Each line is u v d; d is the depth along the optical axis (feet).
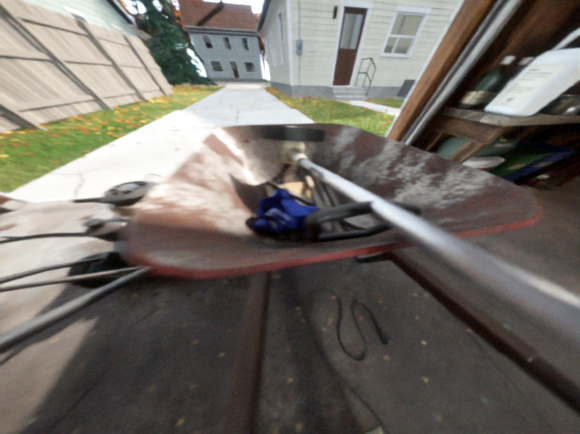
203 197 0.861
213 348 1.542
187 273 0.346
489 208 0.664
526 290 0.216
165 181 0.682
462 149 2.490
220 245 0.668
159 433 1.172
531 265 2.289
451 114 2.449
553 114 2.081
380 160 1.361
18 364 1.438
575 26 2.072
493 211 0.632
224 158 1.443
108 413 1.238
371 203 0.494
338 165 1.949
